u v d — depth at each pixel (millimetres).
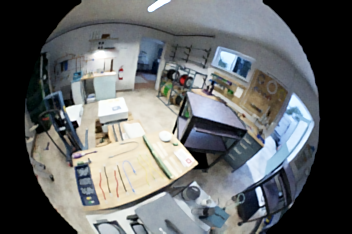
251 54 1104
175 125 1469
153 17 1318
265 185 535
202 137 1085
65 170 548
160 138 746
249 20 377
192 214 471
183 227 196
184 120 1279
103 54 1735
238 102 1680
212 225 319
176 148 724
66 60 891
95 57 1623
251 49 1048
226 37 1369
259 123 1352
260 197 793
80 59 1268
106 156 496
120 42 1805
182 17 1175
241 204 683
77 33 638
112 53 1897
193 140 1010
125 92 2956
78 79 1434
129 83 2917
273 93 950
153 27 1964
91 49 1368
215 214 383
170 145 743
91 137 1265
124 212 284
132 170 492
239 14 388
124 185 390
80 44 990
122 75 2452
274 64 749
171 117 2434
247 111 1543
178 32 2365
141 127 1296
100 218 168
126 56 2237
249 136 1113
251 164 1633
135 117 2069
